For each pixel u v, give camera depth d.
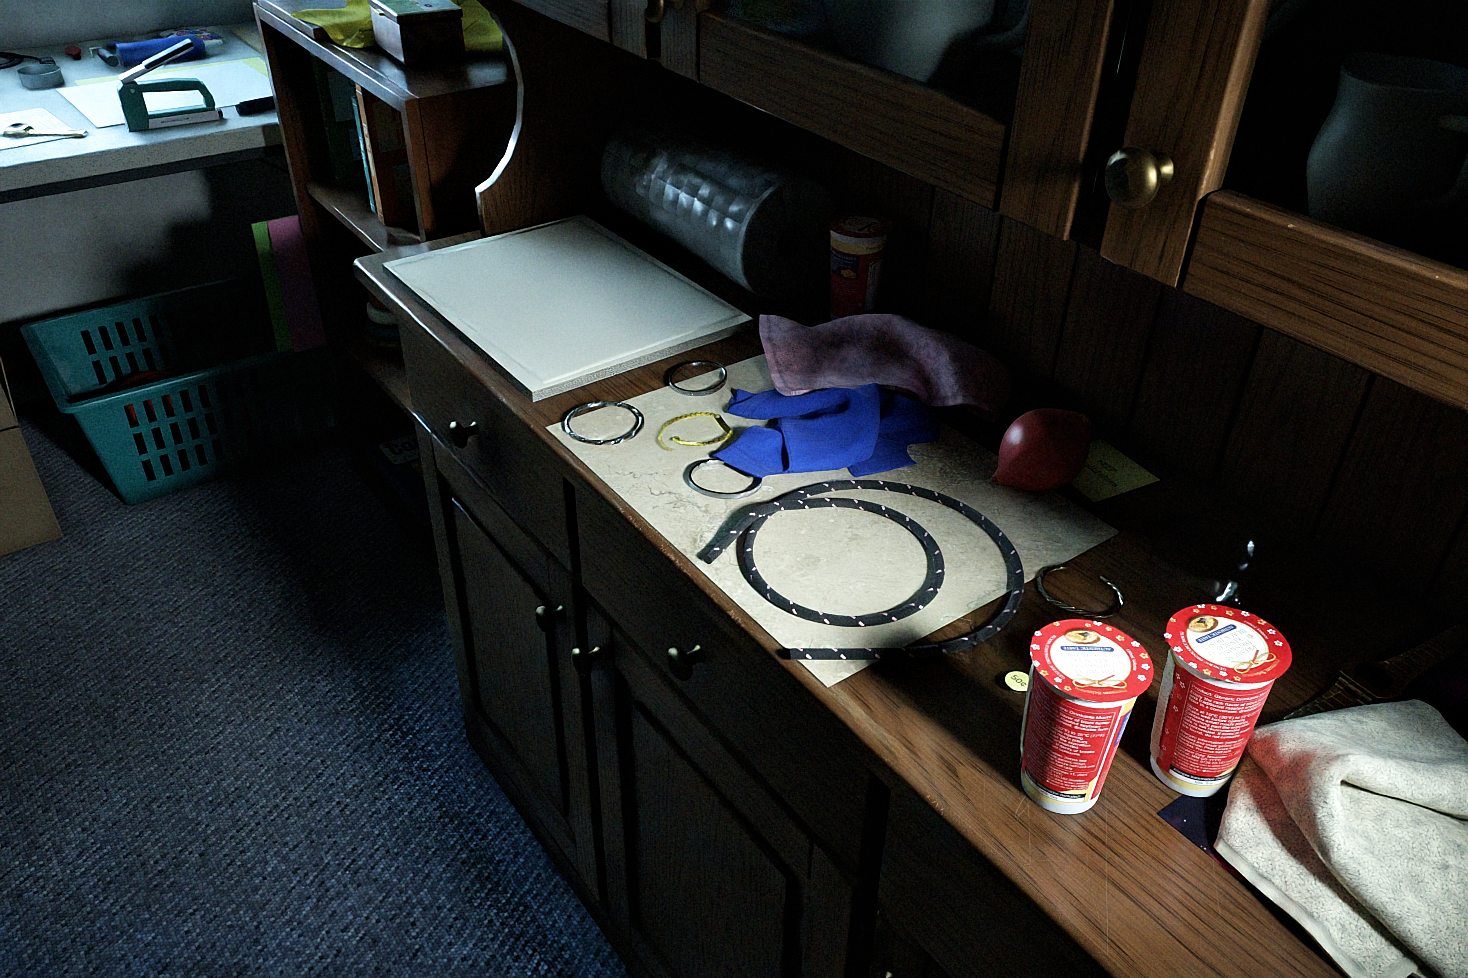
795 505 0.980
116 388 2.488
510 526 1.334
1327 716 0.764
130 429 2.317
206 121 2.158
